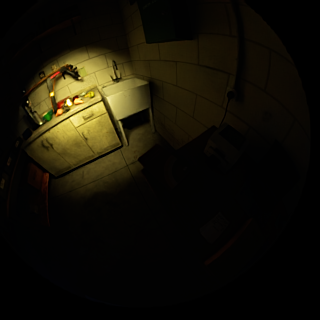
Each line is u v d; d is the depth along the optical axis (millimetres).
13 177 466
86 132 1128
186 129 984
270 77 132
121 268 441
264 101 222
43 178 1124
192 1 158
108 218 904
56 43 652
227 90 394
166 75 859
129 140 1712
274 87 133
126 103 1152
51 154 1028
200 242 209
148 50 857
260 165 272
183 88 758
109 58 1176
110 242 692
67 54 852
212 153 423
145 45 842
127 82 1430
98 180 1275
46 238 548
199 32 329
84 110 966
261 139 299
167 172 442
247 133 390
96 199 1083
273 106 177
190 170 446
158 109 1352
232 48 238
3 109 558
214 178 385
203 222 268
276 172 167
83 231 771
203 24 263
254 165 339
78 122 1007
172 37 396
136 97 1159
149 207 953
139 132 1806
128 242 691
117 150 1603
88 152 1314
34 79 768
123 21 817
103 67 1226
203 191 360
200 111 707
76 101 922
